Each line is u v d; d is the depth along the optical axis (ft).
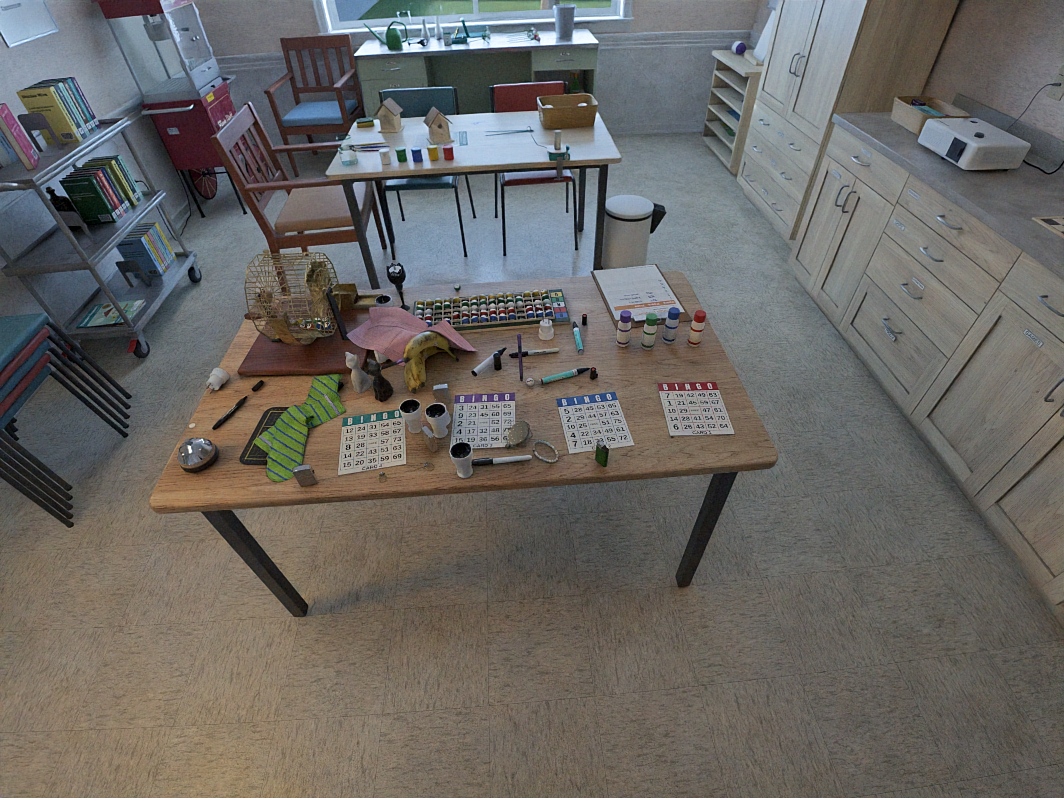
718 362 4.474
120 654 5.131
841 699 4.696
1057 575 4.876
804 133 9.316
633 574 5.654
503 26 13.435
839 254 8.025
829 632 5.136
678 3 13.366
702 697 4.760
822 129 8.745
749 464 3.695
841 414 7.248
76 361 6.228
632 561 5.764
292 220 8.696
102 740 4.572
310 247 11.098
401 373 4.477
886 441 6.875
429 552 5.906
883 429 7.027
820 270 8.526
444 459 3.793
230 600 5.536
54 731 4.619
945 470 6.498
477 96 14.347
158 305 8.829
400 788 4.314
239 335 4.932
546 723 4.648
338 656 5.106
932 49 7.851
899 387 6.909
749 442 3.830
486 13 13.597
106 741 4.567
